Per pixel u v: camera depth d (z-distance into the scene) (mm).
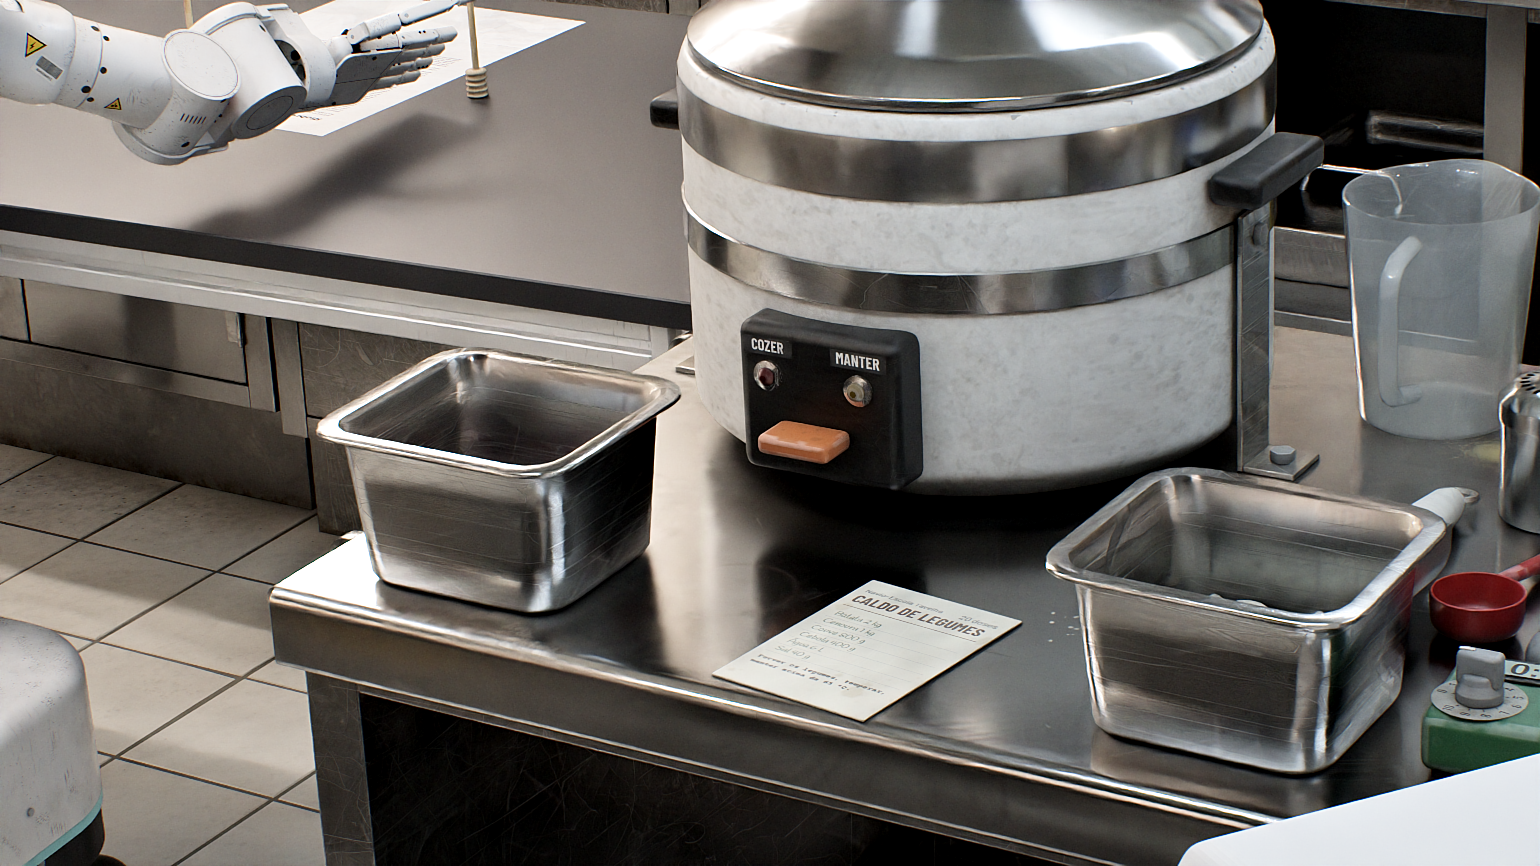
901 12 2154
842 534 2171
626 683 2011
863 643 2025
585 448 2051
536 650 2044
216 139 3172
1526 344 3518
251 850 3736
